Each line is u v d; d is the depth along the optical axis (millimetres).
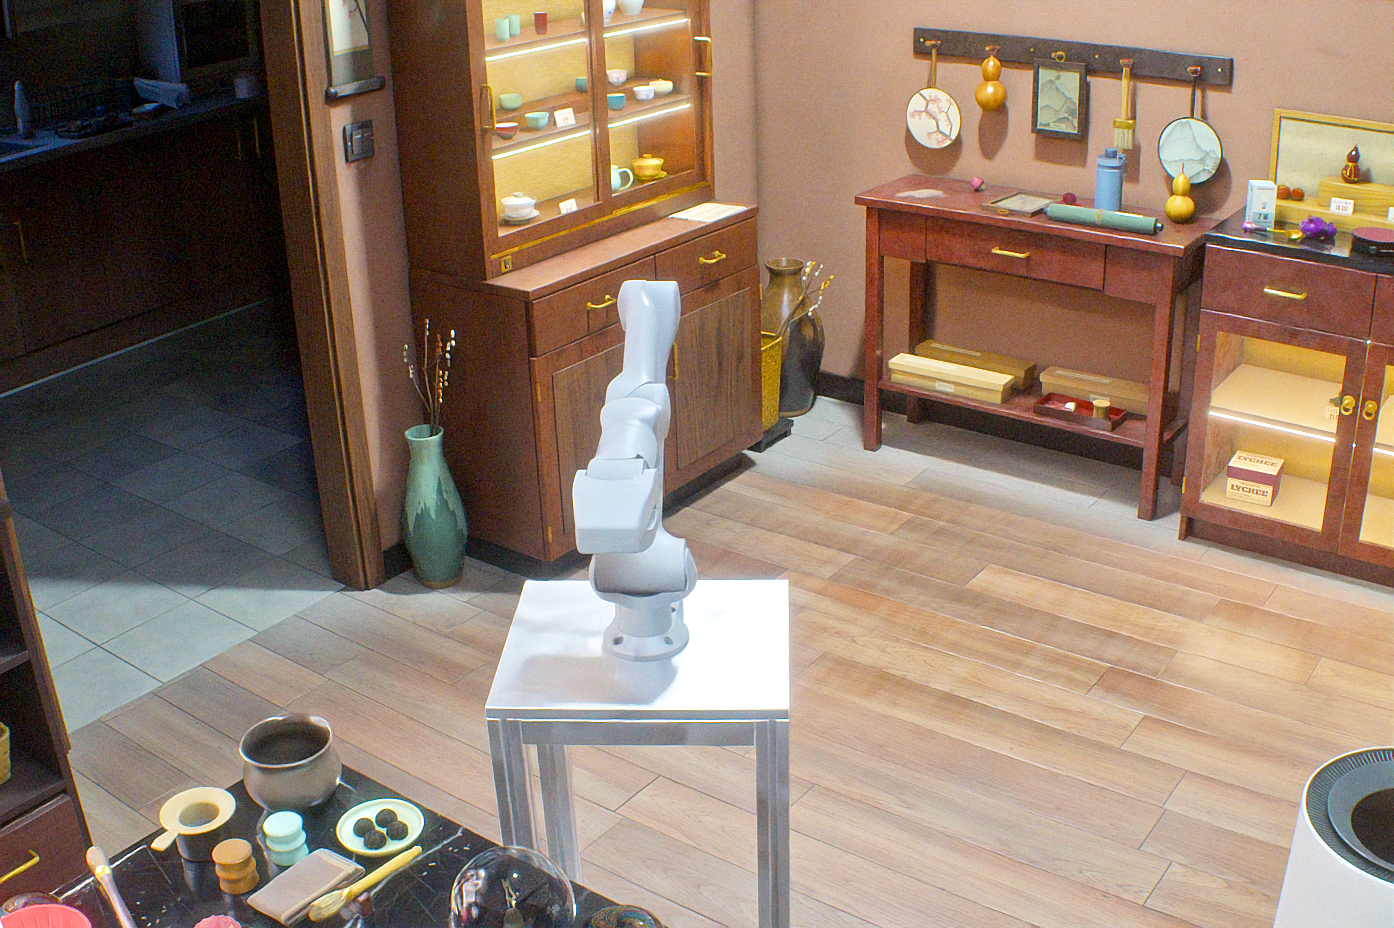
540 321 3490
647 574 1759
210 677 3415
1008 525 4050
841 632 3551
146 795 2978
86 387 5306
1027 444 4559
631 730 1706
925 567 3841
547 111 3779
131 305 5579
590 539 1454
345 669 3445
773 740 1710
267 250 6074
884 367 4797
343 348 3544
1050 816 2861
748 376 4267
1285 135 3737
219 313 6020
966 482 4316
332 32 3285
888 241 4246
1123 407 4177
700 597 1928
